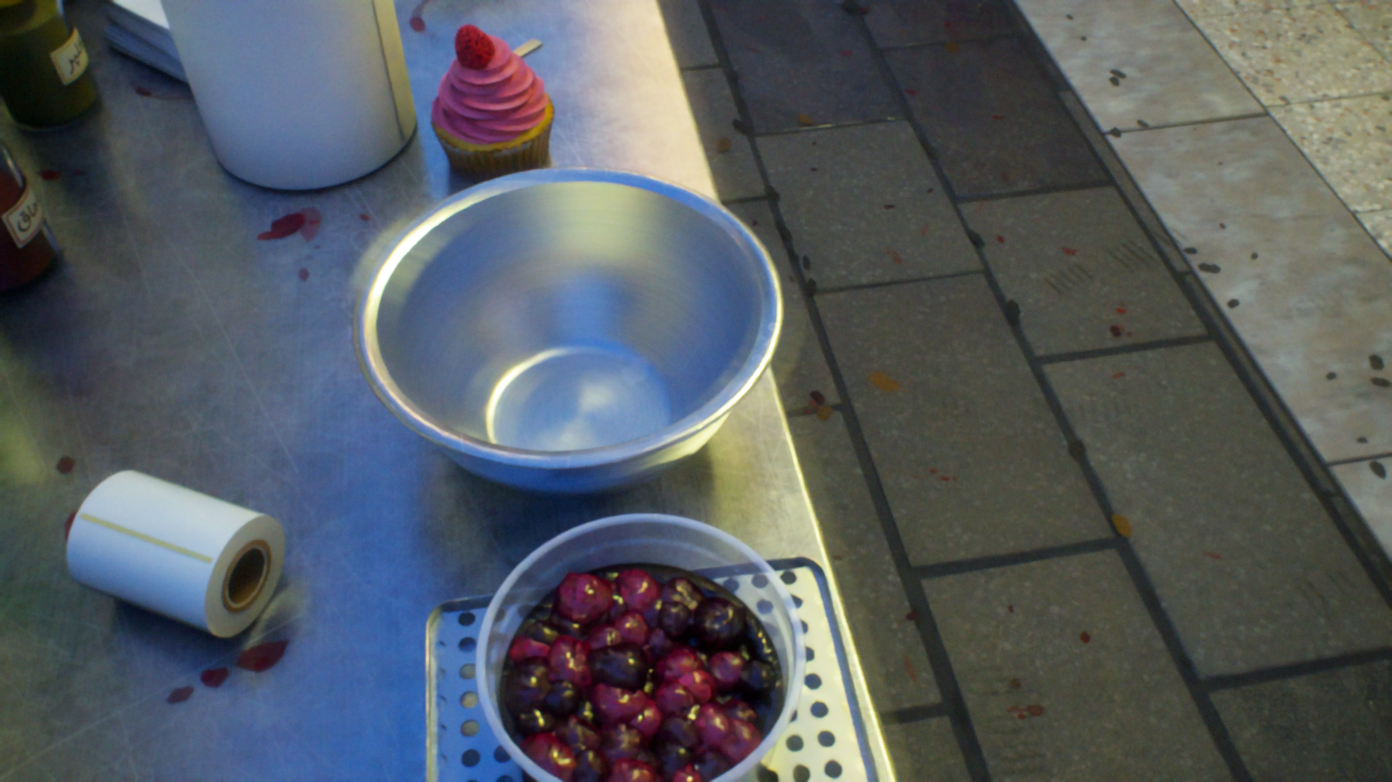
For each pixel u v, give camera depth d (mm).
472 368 551
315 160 639
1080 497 1615
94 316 590
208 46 590
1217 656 1458
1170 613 1497
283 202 648
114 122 694
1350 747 1382
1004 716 1406
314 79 606
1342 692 1428
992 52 2314
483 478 481
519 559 498
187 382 562
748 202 2017
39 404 553
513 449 443
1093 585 1524
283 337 581
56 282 606
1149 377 1759
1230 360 1786
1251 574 1536
